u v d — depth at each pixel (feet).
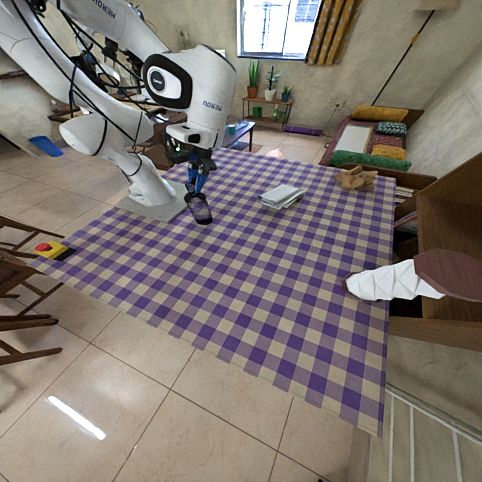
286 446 2.491
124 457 2.443
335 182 2.837
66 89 1.286
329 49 6.340
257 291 1.733
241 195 2.657
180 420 2.661
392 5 5.125
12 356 2.610
